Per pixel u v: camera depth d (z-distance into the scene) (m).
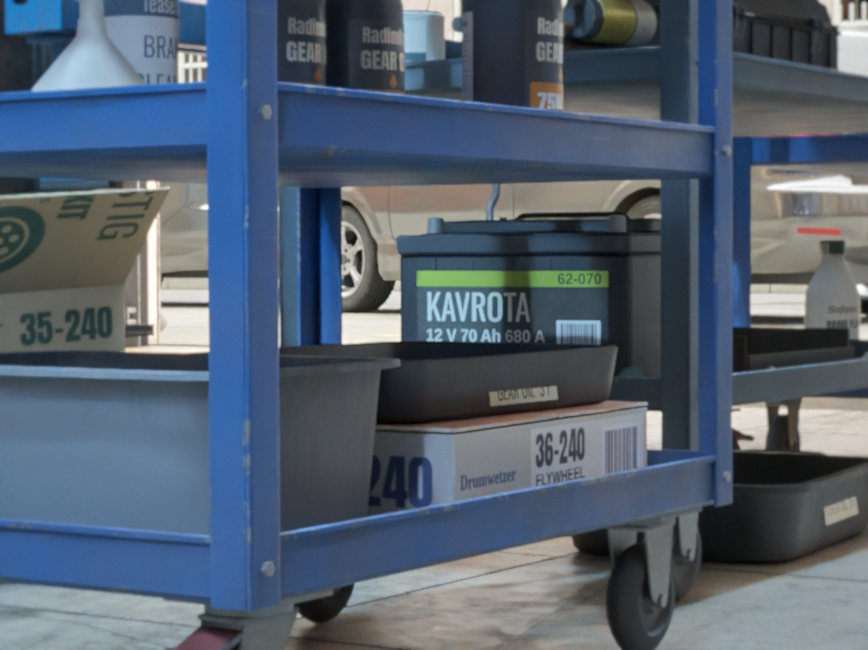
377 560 1.516
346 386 1.581
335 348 2.024
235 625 1.494
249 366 1.387
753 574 2.446
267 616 1.466
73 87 1.614
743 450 2.943
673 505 1.890
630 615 1.912
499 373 1.803
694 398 2.162
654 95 2.354
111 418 1.508
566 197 11.447
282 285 2.413
